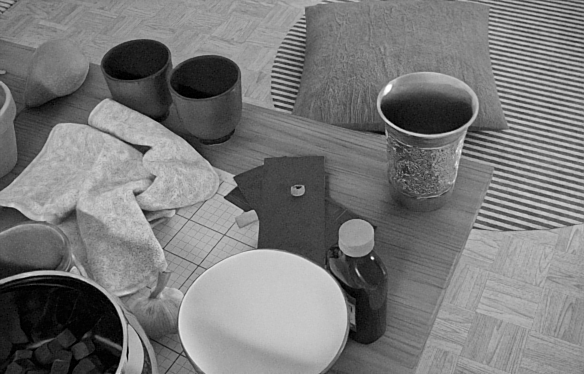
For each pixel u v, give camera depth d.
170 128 0.993
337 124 2.005
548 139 2.007
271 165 0.904
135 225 0.811
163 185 0.835
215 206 0.887
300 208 0.853
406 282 0.797
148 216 0.855
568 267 1.720
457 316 1.648
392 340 0.749
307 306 0.735
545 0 2.459
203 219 0.873
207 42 2.424
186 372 0.735
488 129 1.963
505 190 1.889
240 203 0.880
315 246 0.813
